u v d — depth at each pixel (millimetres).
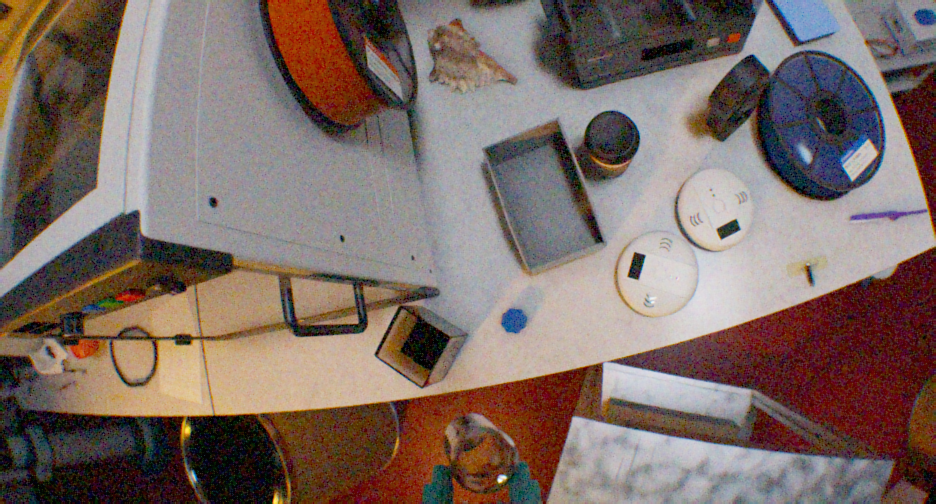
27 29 516
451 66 666
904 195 455
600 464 561
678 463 528
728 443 519
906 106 1126
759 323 1266
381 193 531
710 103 492
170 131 240
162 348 826
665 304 540
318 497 1104
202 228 254
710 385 1172
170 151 238
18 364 915
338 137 459
